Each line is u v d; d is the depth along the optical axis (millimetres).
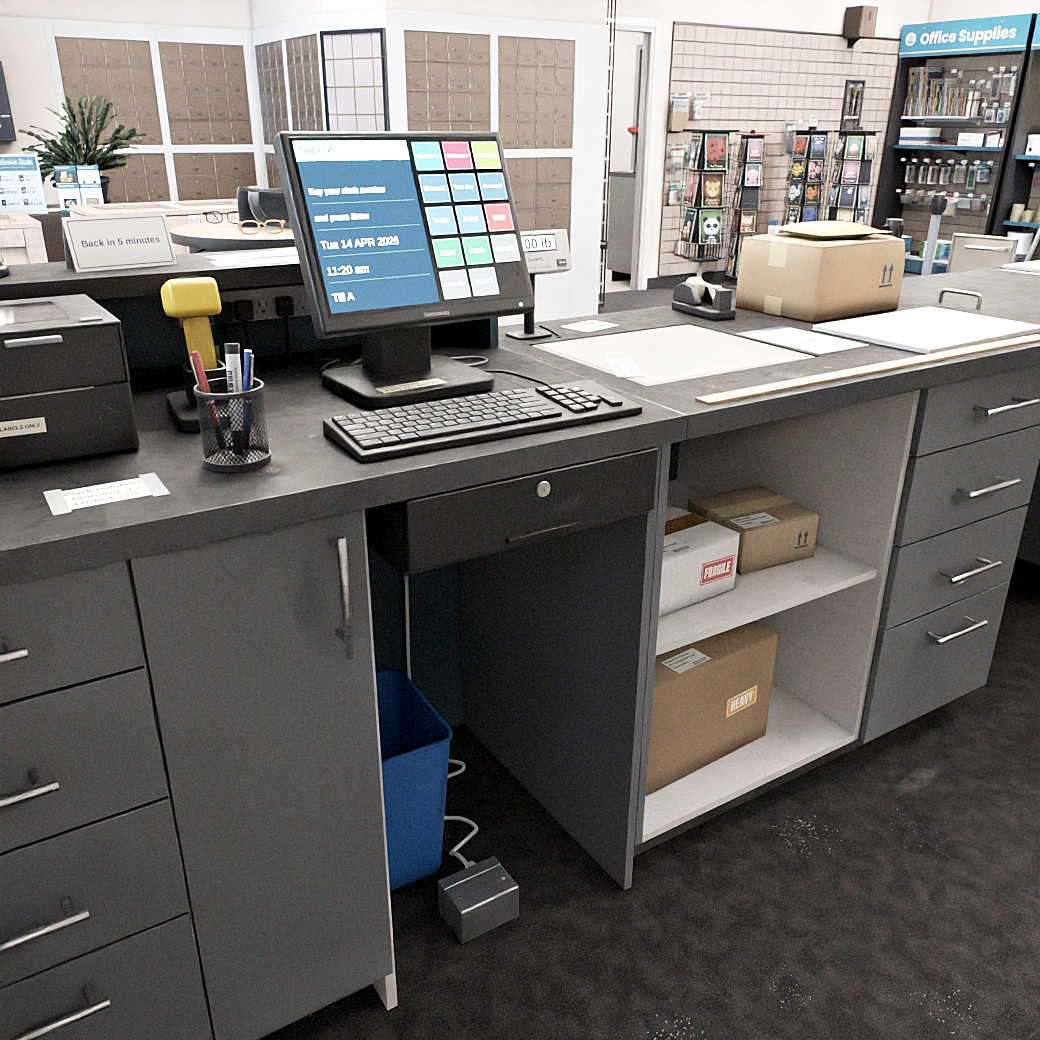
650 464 1357
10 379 1088
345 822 1318
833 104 8645
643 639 1558
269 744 1205
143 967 1217
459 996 1555
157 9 6277
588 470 1297
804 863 1840
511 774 2086
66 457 1151
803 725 2065
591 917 1711
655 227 8049
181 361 1612
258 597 1126
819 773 2095
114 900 1160
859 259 2019
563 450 1262
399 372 1484
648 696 1615
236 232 2851
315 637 1188
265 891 1283
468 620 2110
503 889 1674
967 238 6449
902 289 2425
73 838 1102
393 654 2072
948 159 9072
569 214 6459
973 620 2062
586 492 1308
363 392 1387
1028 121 8110
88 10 6073
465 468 1186
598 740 1735
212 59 6543
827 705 2086
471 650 2130
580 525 1323
